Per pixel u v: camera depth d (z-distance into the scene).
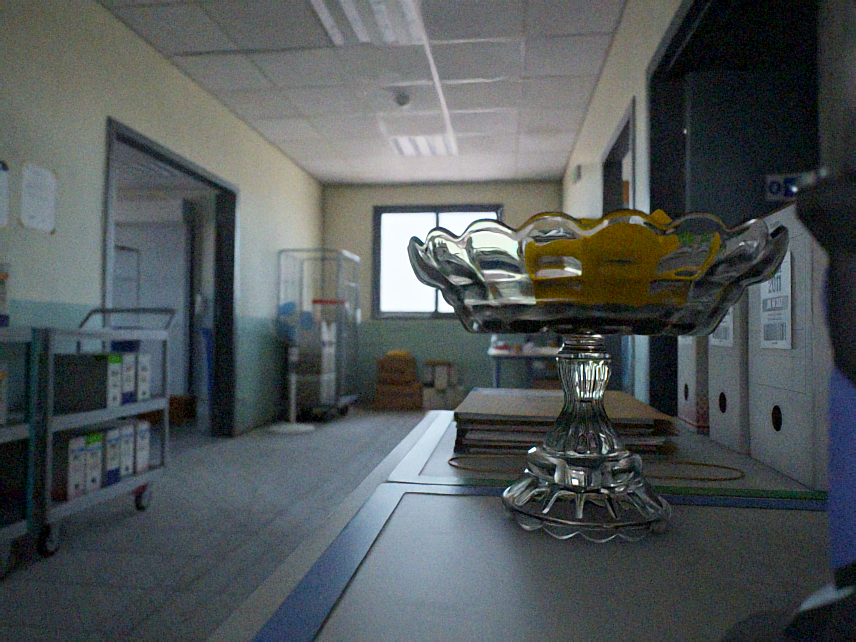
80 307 3.272
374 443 4.896
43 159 3.005
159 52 3.998
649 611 0.291
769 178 2.622
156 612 1.918
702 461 0.642
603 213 4.113
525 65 4.143
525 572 0.337
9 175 2.800
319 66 4.191
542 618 0.283
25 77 2.889
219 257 5.178
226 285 5.120
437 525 0.418
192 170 4.418
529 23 3.584
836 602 0.191
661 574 0.336
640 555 0.365
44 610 1.924
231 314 5.108
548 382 6.310
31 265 2.934
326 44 3.871
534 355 4.388
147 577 2.189
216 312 5.146
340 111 5.041
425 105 4.889
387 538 0.391
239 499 3.220
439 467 0.600
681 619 0.283
